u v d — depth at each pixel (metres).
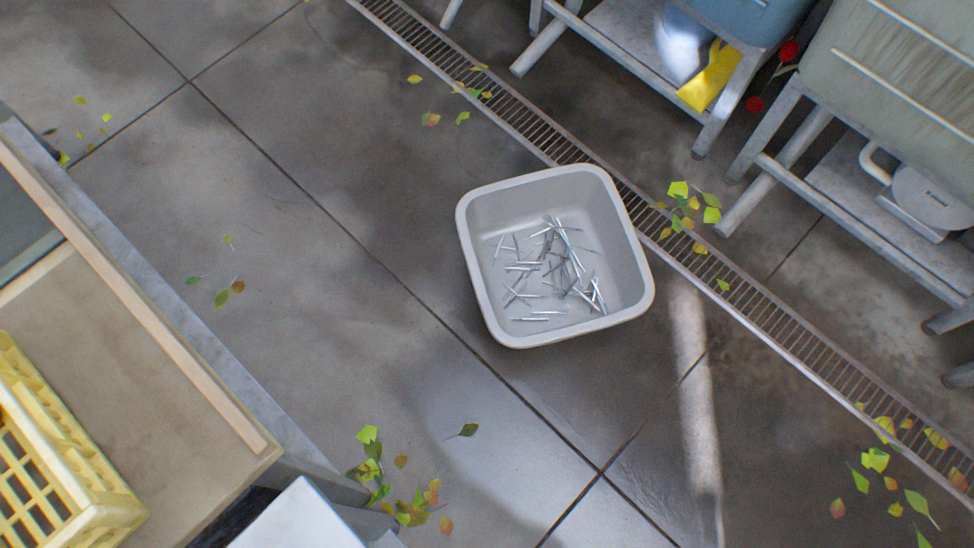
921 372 1.693
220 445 0.758
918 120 1.296
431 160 1.921
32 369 0.769
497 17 2.124
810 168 1.920
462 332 1.724
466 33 2.098
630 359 1.700
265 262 1.796
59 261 0.844
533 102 2.001
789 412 1.652
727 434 1.630
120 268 0.851
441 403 1.654
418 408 1.649
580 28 1.903
